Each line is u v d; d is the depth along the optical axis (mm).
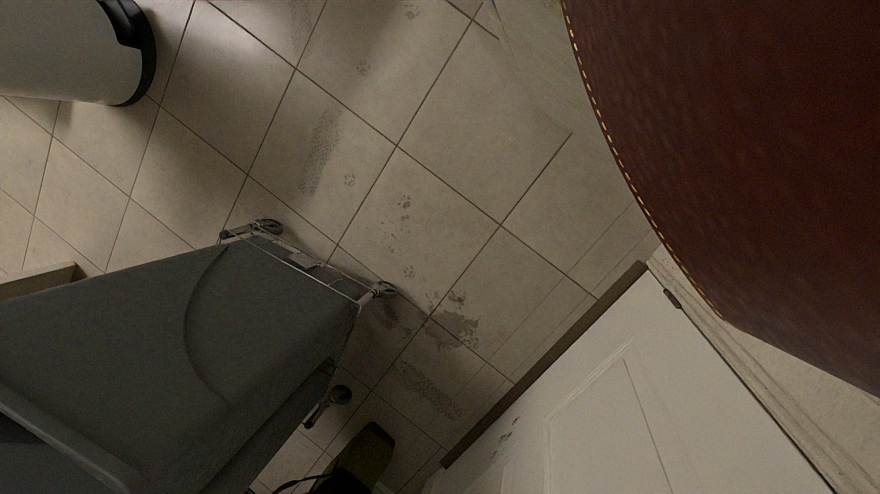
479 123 1109
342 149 1233
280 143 1281
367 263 1318
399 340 1367
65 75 1134
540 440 971
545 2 238
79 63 1145
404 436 1475
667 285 906
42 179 1591
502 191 1144
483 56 1061
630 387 793
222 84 1277
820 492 395
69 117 1471
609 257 1117
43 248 1696
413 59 1108
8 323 630
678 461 582
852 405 406
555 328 1214
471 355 1312
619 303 1096
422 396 1405
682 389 660
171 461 571
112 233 1572
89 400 576
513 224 1161
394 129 1175
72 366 608
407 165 1194
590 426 825
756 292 53
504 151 1112
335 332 1086
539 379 1238
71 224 1616
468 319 1279
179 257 967
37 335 630
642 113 56
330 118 1216
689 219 58
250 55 1226
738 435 515
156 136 1395
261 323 887
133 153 1441
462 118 1117
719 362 628
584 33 66
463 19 1049
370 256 1308
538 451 943
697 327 747
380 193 1240
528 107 1066
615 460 689
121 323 717
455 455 1428
